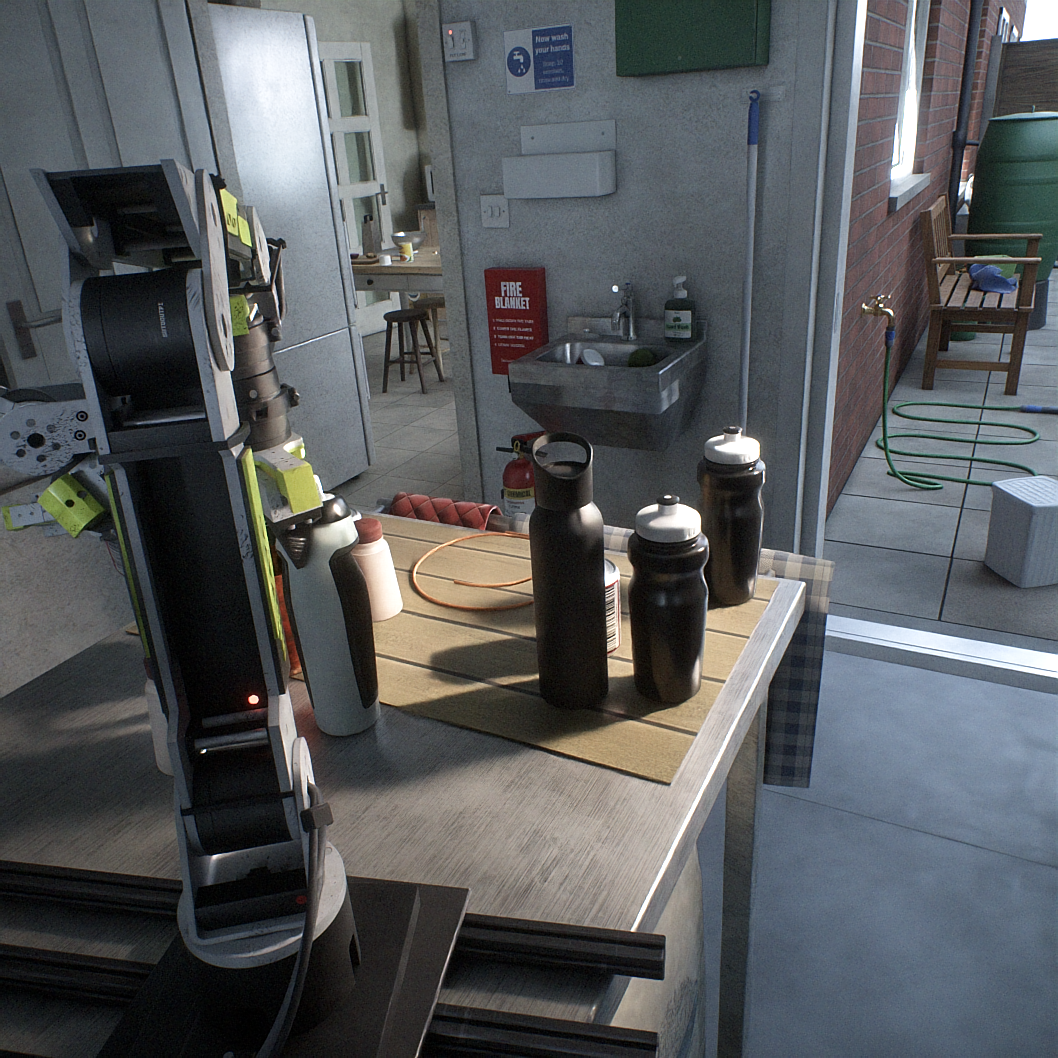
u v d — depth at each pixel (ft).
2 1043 1.835
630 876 2.129
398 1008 1.750
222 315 1.457
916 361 17.206
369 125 21.523
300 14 10.902
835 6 6.483
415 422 15.750
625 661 2.957
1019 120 17.417
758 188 7.015
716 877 5.943
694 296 7.591
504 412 8.955
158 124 8.728
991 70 26.058
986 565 9.603
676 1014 3.390
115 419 1.421
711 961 5.357
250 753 1.653
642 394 6.887
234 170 9.801
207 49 9.267
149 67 8.553
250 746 1.682
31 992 1.933
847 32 6.559
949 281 16.625
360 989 1.738
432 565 3.708
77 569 6.682
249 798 1.585
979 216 18.463
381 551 3.241
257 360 2.202
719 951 5.418
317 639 2.533
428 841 2.278
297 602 2.490
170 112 8.828
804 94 6.615
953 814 6.322
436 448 14.381
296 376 11.725
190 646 1.653
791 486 7.857
